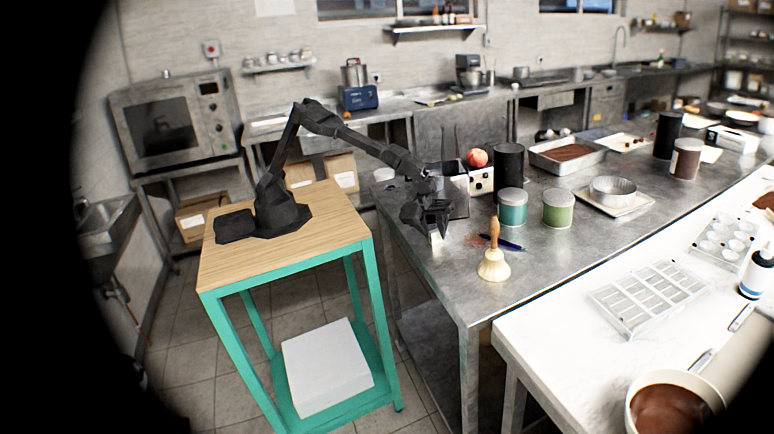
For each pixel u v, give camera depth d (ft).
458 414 3.625
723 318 1.968
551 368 1.823
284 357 4.232
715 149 4.711
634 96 12.174
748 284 2.053
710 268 2.436
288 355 4.264
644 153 4.789
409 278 6.830
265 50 8.237
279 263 2.769
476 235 3.121
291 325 5.749
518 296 2.379
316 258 2.944
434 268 2.718
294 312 6.045
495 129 9.827
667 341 1.888
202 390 4.430
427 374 4.145
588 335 2.011
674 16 15.471
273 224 3.209
